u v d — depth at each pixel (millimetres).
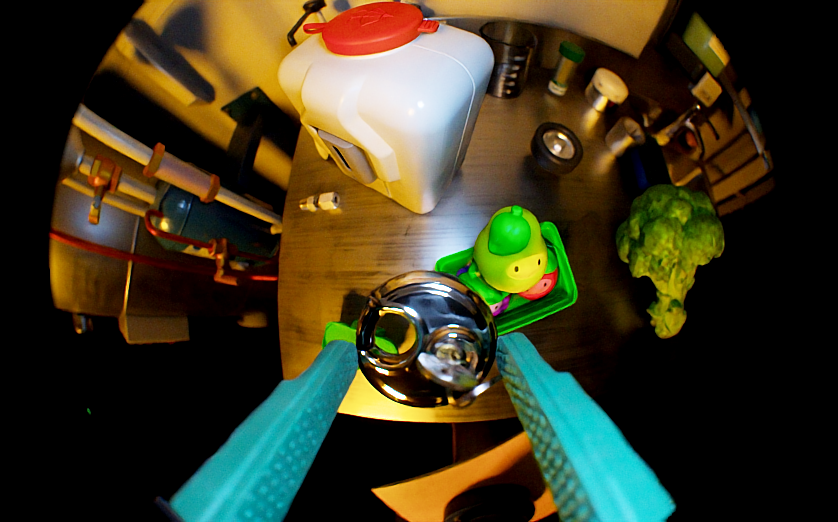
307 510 515
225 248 243
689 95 140
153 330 261
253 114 333
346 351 83
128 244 174
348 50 77
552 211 229
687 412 486
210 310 453
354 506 723
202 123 316
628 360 181
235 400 1143
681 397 633
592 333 198
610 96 200
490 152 250
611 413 817
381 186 208
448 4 184
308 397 52
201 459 551
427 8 193
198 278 376
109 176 67
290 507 502
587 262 213
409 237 245
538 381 53
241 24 144
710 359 484
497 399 202
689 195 99
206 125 328
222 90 257
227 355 1211
